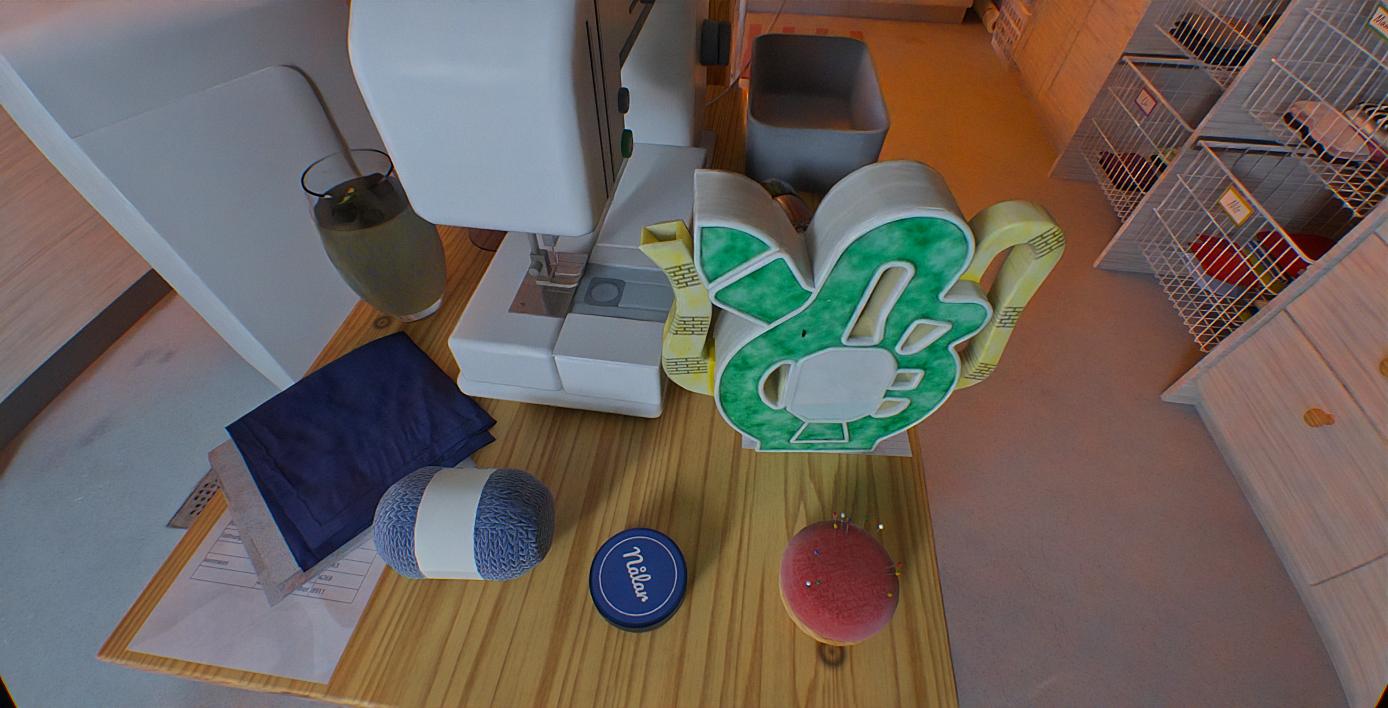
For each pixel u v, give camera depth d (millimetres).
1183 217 1496
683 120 522
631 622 311
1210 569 1081
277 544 354
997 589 1051
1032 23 2244
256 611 331
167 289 1538
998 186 1934
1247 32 1392
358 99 863
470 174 274
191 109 698
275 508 367
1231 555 1099
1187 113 1752
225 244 794
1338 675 957
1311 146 1121
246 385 1341
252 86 740
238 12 699
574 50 236
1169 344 1462
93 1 615
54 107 602
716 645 323
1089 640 995
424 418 412
